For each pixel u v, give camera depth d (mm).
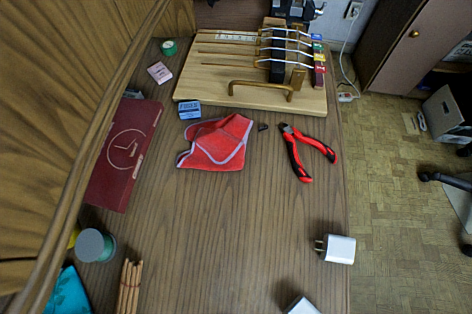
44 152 156
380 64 1109
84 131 201
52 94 158
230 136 381
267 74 456
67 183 186
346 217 349
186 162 380
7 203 131
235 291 305
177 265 321
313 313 267
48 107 155
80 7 171
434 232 952
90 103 205
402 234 956
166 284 309
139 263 309
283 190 371
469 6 785
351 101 1297
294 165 377
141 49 289
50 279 166
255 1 654
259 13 622
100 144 228
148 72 494
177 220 351
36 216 152
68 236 185
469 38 978
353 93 1324
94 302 294
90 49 192
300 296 290
